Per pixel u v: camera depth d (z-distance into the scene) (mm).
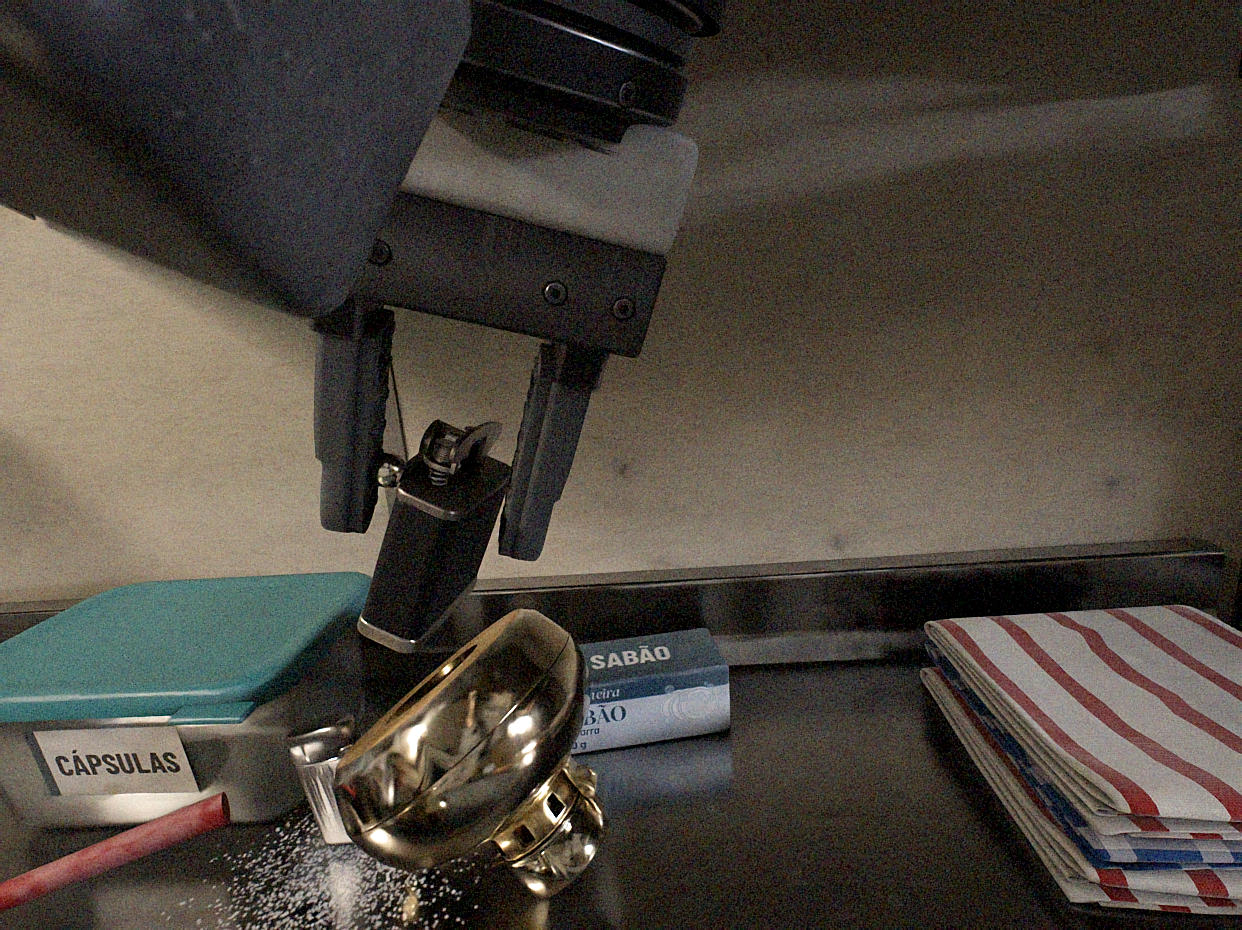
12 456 473
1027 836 277
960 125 375
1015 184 381
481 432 155
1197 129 368
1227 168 371
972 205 385
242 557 480
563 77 86
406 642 150
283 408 448
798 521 442
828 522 441
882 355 411
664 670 354
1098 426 412
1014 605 421
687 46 101
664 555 455
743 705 387
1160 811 231
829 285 402
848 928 245
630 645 384
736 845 287
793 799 311
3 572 499
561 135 99
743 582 430
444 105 96
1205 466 413
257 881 291
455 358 431
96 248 430
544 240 108
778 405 423
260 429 454
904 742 342
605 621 445
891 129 378
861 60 371
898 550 442
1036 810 277
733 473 437
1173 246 383
